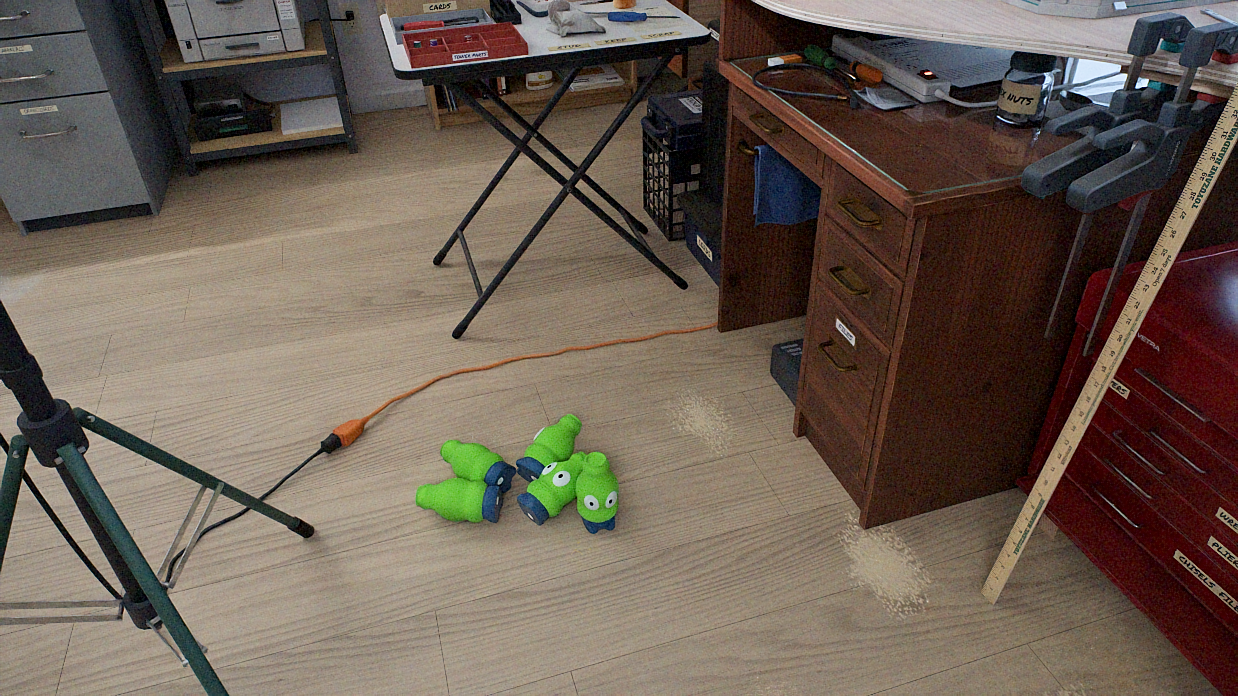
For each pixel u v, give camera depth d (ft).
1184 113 3.334
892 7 4.087
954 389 4.531
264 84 10.394
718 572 4.774
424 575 4.813
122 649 4.470
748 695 4.160
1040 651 4.313
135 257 7.938
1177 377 3.796
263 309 7.142
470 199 8.749
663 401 6.012
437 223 8.333
